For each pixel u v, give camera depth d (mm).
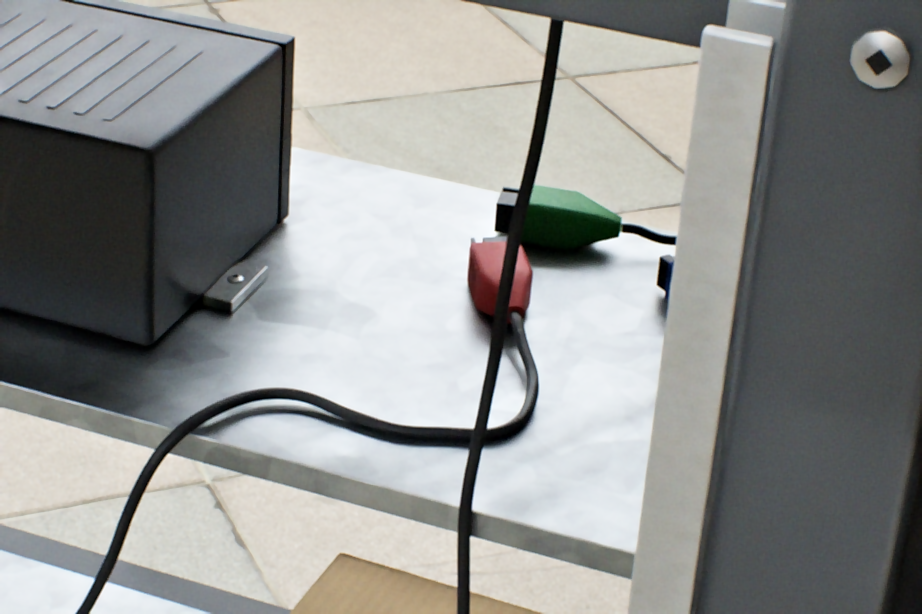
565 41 2580
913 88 397
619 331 988
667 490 451
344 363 947
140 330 939
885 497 437
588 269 1040
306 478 876
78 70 968
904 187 406
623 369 957
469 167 2248
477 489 866
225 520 1657
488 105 2394
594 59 2535
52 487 1682
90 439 1746
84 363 933
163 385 921
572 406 927
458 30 2590
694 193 419
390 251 1044
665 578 461
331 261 1031
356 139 2292
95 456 1724
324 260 1031
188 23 1026
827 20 398
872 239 414
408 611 1110
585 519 852
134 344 950
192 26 1025
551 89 811
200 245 968
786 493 445
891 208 409
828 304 423
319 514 1672
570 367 956
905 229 410
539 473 879
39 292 951
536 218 1050
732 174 414
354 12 2621
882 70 395
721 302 427
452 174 2230
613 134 2346
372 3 2652
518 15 2646
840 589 450
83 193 918
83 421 907
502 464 883
